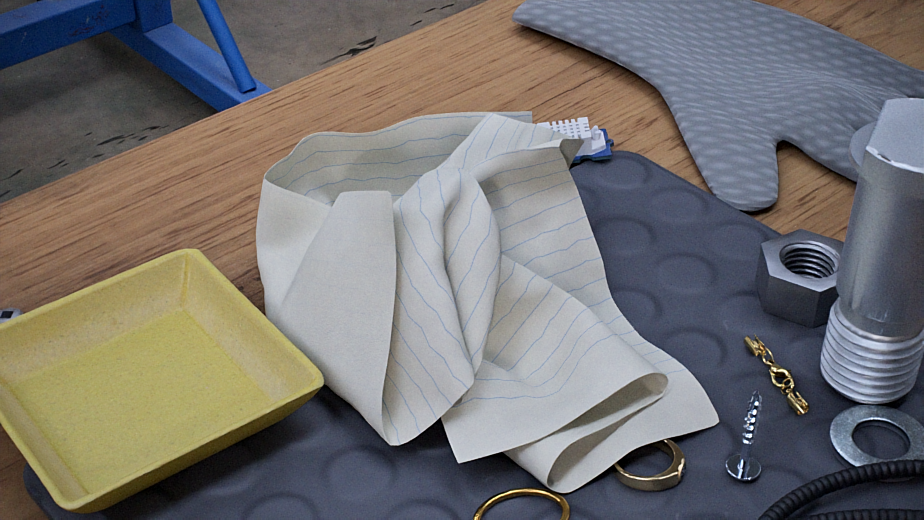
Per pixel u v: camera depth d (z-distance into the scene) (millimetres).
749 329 466
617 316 468
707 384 445
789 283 461
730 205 522
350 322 426
